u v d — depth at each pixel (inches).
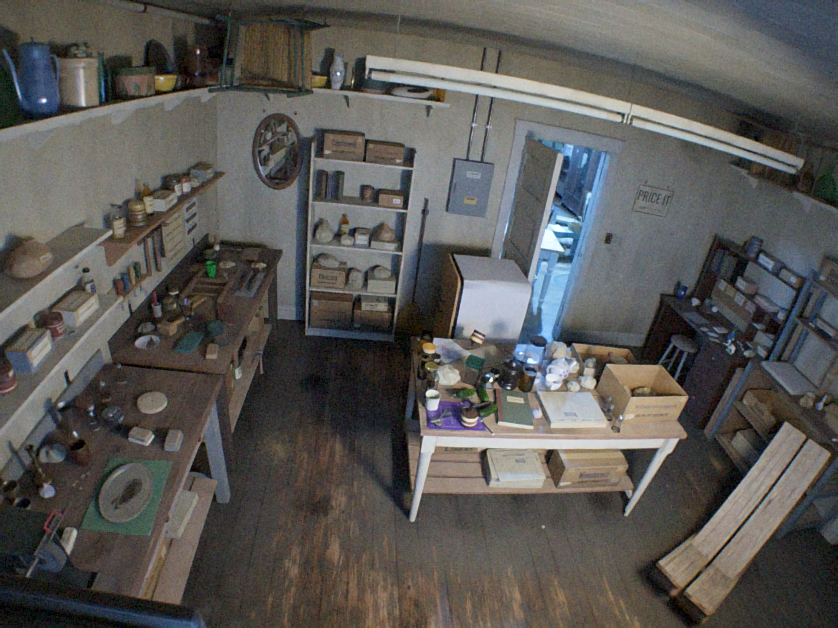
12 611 5.59
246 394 137.82
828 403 108.67
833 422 99.56
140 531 56.39
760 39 37.62
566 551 102.59
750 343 147.76
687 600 87.59
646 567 99.08
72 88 54.96
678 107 148.34
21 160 55.81
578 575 96.73
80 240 66.93
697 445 141.70
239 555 91.23
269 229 161.89
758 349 142.04
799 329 128.96
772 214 142.93
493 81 73.53
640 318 191.75
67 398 72.82
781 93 65.40
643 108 76.61
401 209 151.21
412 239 167.73
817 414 105.45
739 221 160.65
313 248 166.69
